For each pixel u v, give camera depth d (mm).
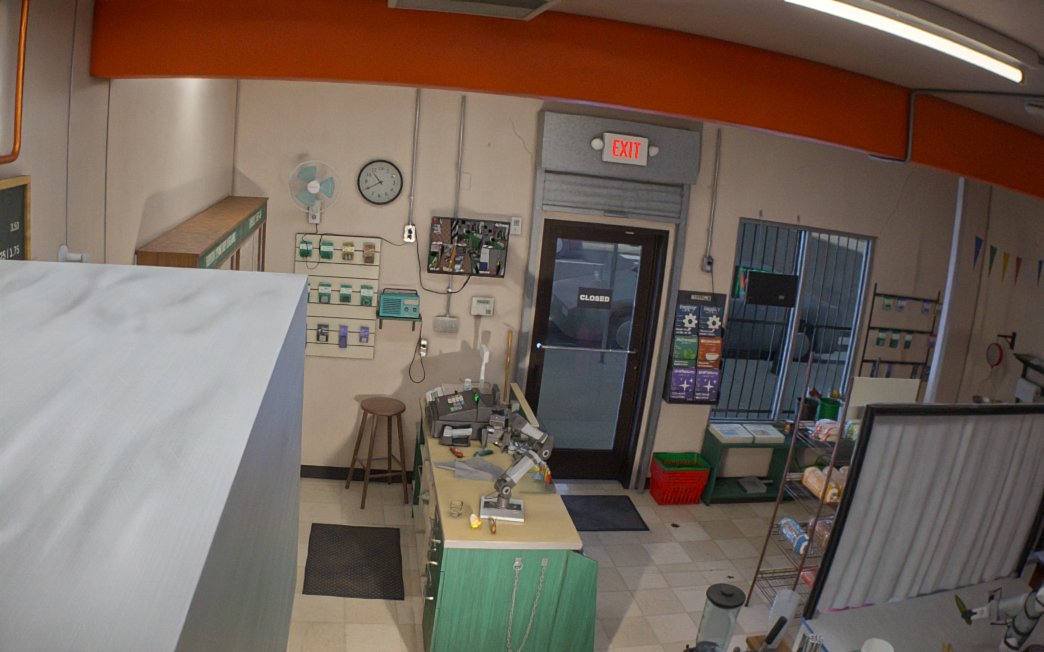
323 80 2607
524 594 3651
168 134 3658
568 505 5917
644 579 4855
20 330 808
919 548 2965
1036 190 2483
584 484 6307
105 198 2797
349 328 5896
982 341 5674
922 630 2744
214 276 1134
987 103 2147
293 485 1111
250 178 5648
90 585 374
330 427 6111
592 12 2319
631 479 6209
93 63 2460
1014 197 5151
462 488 4092
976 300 5784
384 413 5638
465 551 3589
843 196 5592
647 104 2476
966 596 2943
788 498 5938
